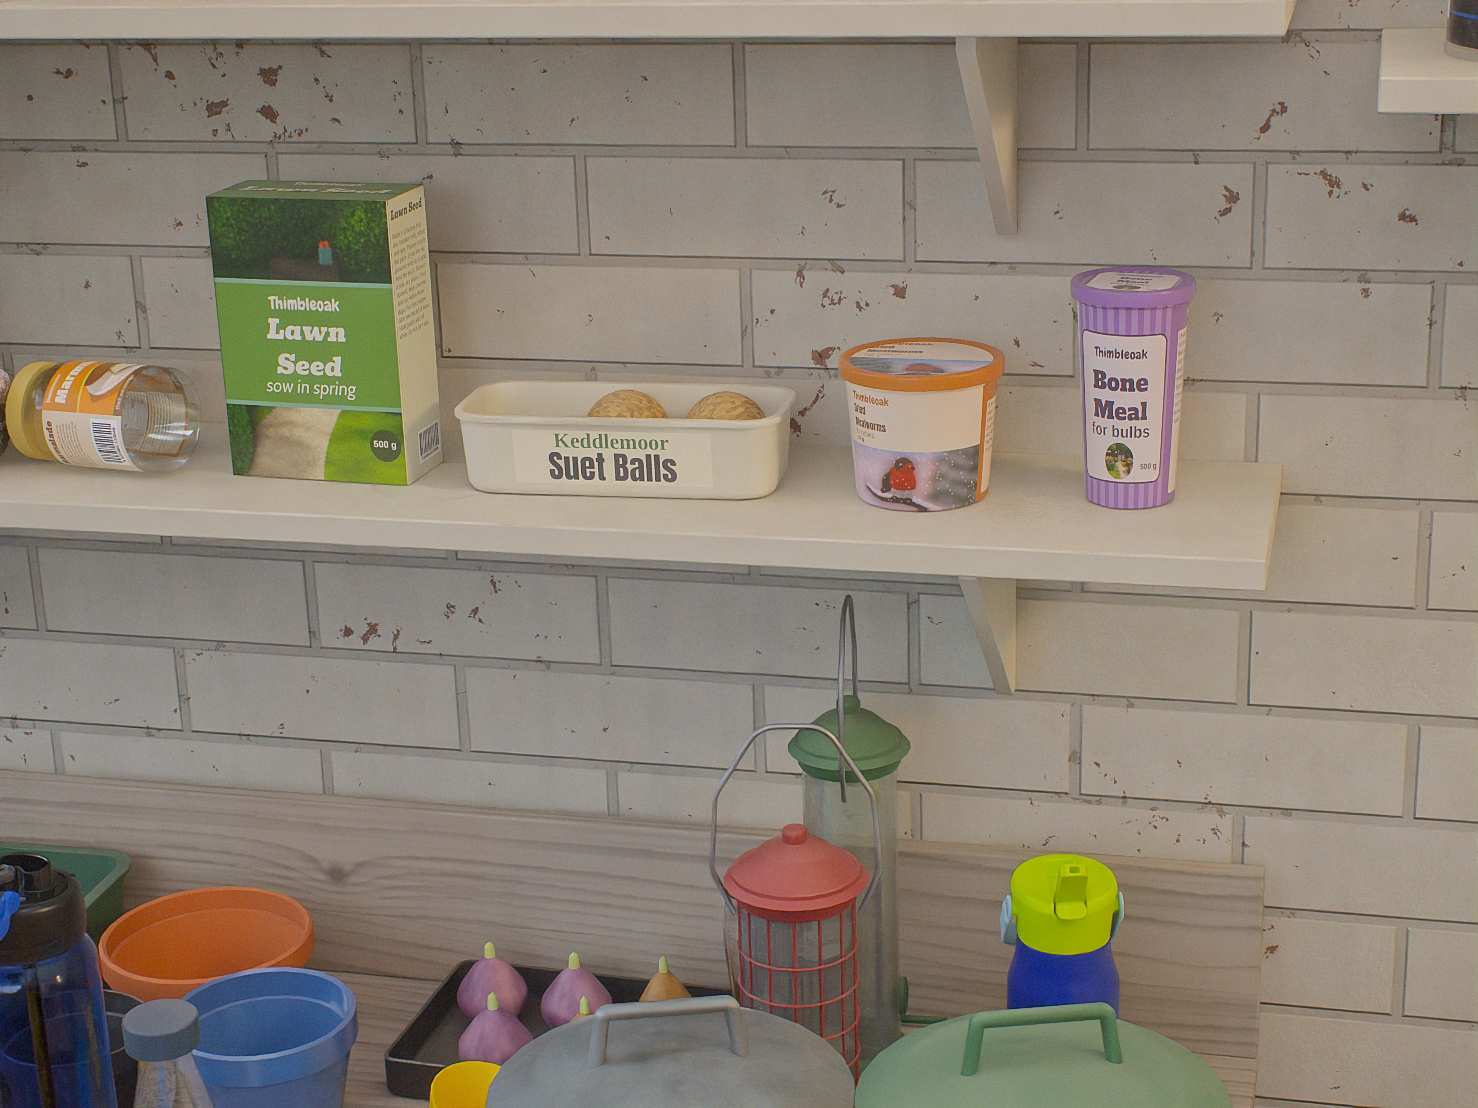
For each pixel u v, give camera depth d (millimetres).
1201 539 1504
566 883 1838
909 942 1784
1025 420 1681
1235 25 1373
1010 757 1761
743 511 1586
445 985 1830
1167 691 1717
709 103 1666
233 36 1520
